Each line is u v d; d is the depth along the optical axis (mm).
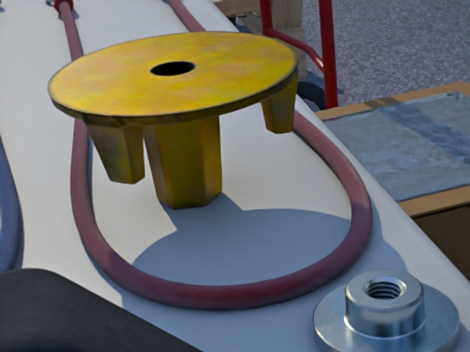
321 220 354
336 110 1535
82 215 361
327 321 283
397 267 318
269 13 1959
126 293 320
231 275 324
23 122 486
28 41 629
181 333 295
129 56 382
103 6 697
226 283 320
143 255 343
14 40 635
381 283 285
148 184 400
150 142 368
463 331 281
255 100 328
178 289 305
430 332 273
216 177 377
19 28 663
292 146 422
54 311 94
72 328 92
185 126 357
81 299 99
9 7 725
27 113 498
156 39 401
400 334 272
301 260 329
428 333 272
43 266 343
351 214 356
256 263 330
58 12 682
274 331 291
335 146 398
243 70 351
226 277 323
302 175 393
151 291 310
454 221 1205
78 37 603
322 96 2121
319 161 404
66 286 100
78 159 413
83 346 91
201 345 288
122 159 331
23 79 553
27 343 88
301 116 433
